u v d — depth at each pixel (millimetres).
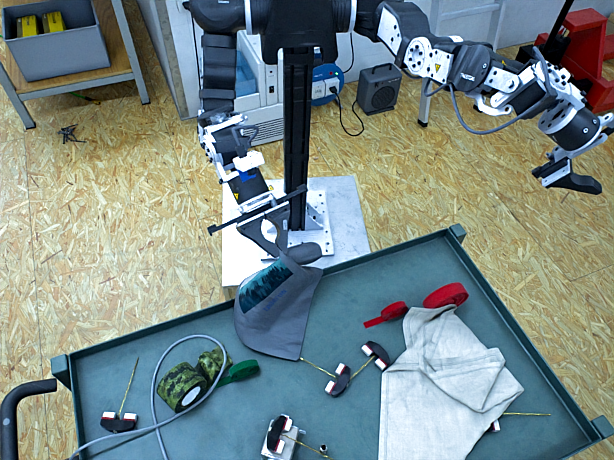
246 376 781
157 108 2504
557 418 759
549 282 1931
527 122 2544
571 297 1892
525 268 1969
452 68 687
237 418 741
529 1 2768
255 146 2355
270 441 676
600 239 2076
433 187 2229
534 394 781
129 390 761
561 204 2193
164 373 780
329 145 2379
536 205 2184
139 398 754
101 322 1754
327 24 881
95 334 1725
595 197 2228
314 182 1579
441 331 829
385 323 849
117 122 2426
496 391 766
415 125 2496
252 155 665
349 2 871
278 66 2029
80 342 1705
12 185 2144
